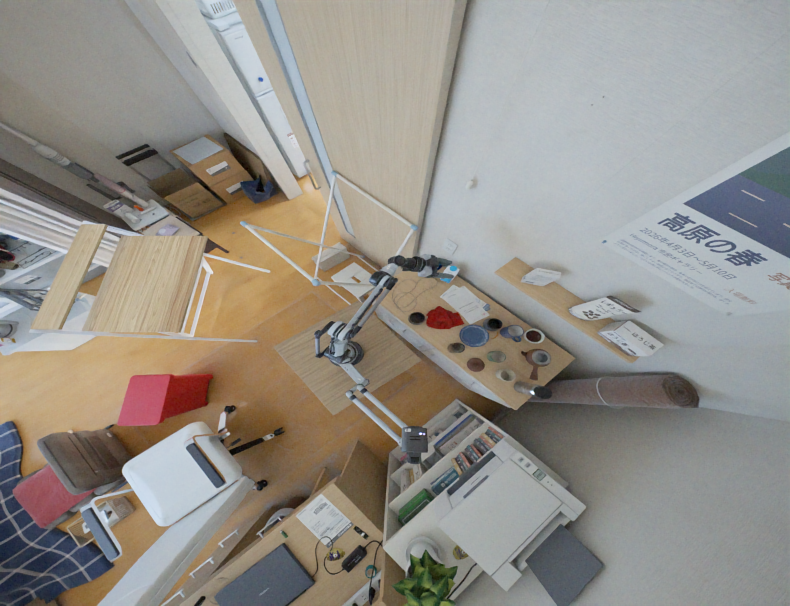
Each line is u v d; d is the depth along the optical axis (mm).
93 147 1932
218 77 1495
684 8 334
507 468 908
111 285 1510
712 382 832
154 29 1540
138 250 1588
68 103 1687
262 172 2391
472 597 886
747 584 546
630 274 711
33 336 1788
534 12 428
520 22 449
